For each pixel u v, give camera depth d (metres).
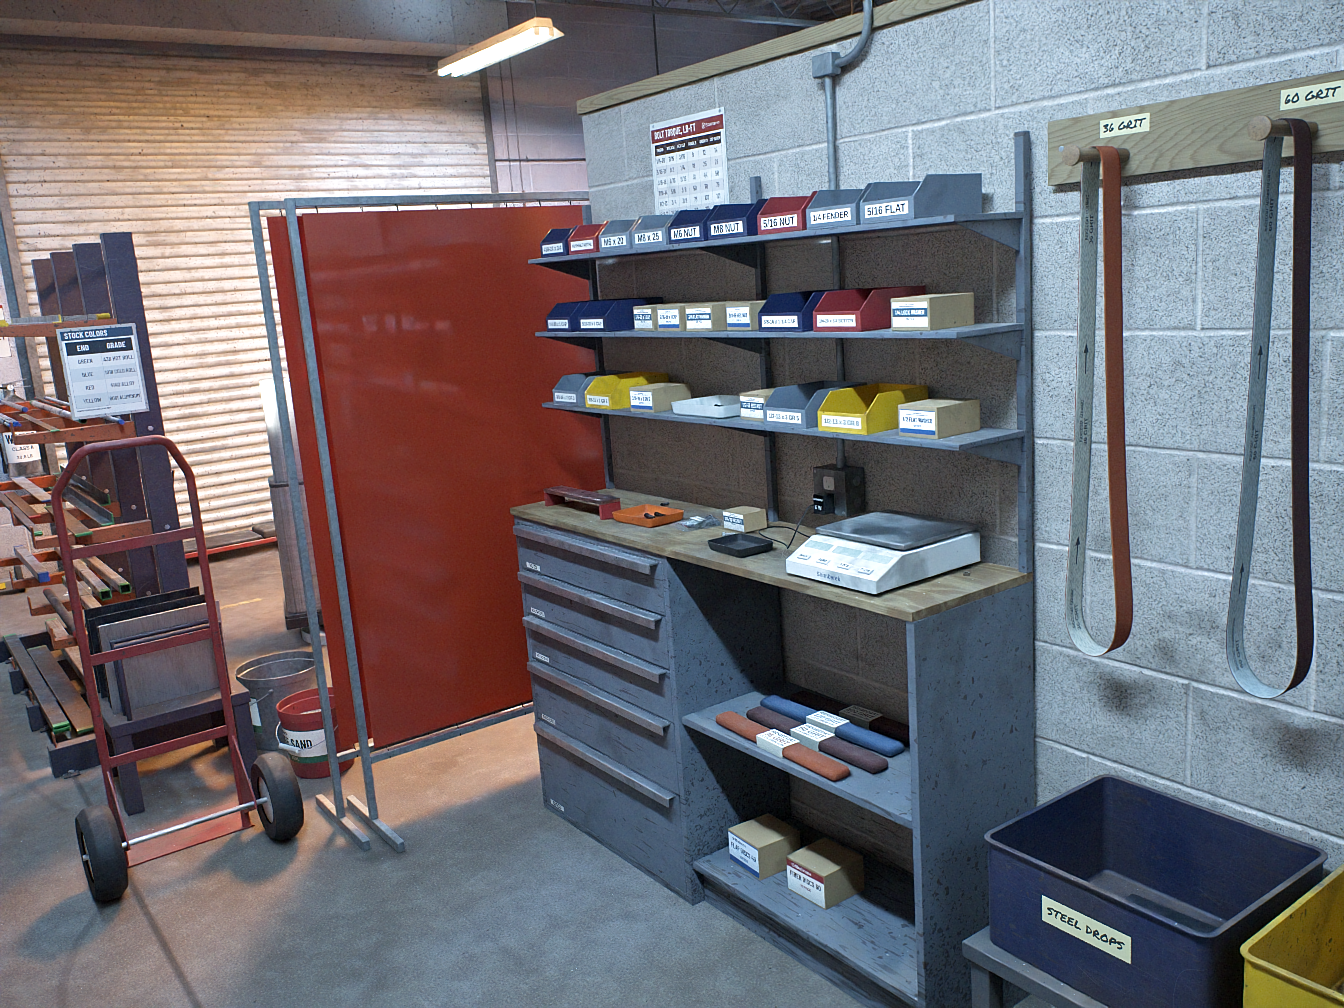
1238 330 1.811
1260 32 1.701
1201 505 1.911
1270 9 1.684
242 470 7.407
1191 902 2.019
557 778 3.284
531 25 6.132
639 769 2.893
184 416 7.140
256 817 3.460
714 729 2.611
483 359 3.359
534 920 2.792
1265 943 1.611
